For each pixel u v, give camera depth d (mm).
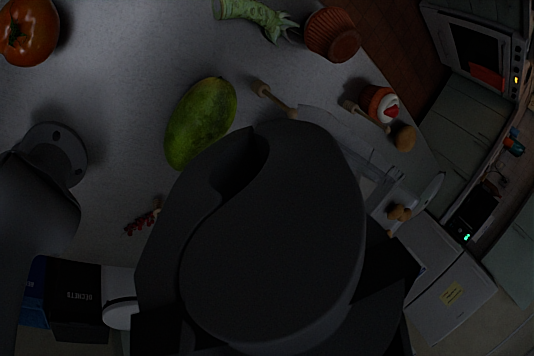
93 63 203
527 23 604
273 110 360
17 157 144
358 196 54
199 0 218
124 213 342
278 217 56
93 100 227
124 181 311
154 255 56
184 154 283
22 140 188
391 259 50
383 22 1325
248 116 347
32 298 771
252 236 54
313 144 79
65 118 218
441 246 1603
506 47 879
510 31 775
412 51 1602
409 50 1582
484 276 1256
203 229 60
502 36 837
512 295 1215
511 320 1281
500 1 679
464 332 1626
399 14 1327
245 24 260
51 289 1144
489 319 1473
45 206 159
